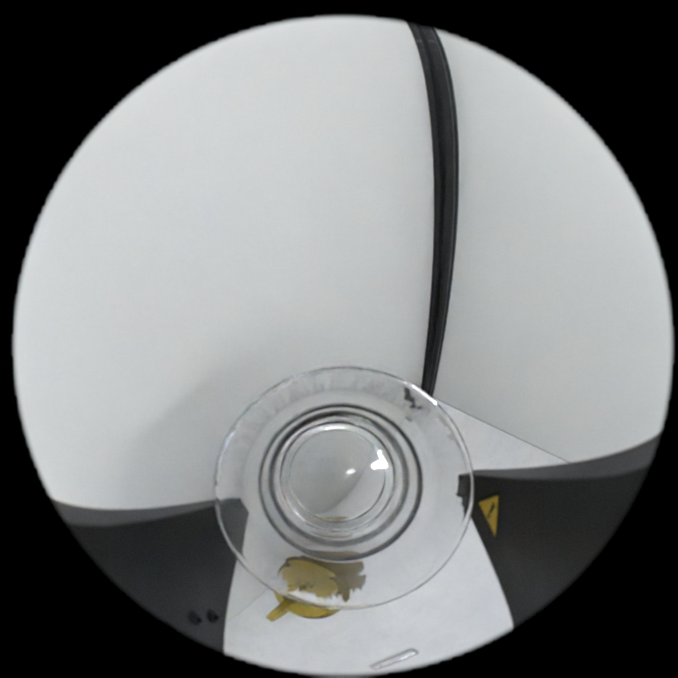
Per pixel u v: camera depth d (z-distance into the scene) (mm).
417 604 249
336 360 194
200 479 125
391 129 138
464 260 269
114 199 52
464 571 271
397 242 200
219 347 110
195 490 123
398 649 185
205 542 54
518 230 205
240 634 212
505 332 293
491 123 147
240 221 94
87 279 55
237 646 183
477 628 179
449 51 101
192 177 70
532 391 316
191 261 85
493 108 133
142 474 92
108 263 59
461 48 89
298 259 128
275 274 120
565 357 248
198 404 110
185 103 51
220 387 118
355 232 154
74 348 57
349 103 103
